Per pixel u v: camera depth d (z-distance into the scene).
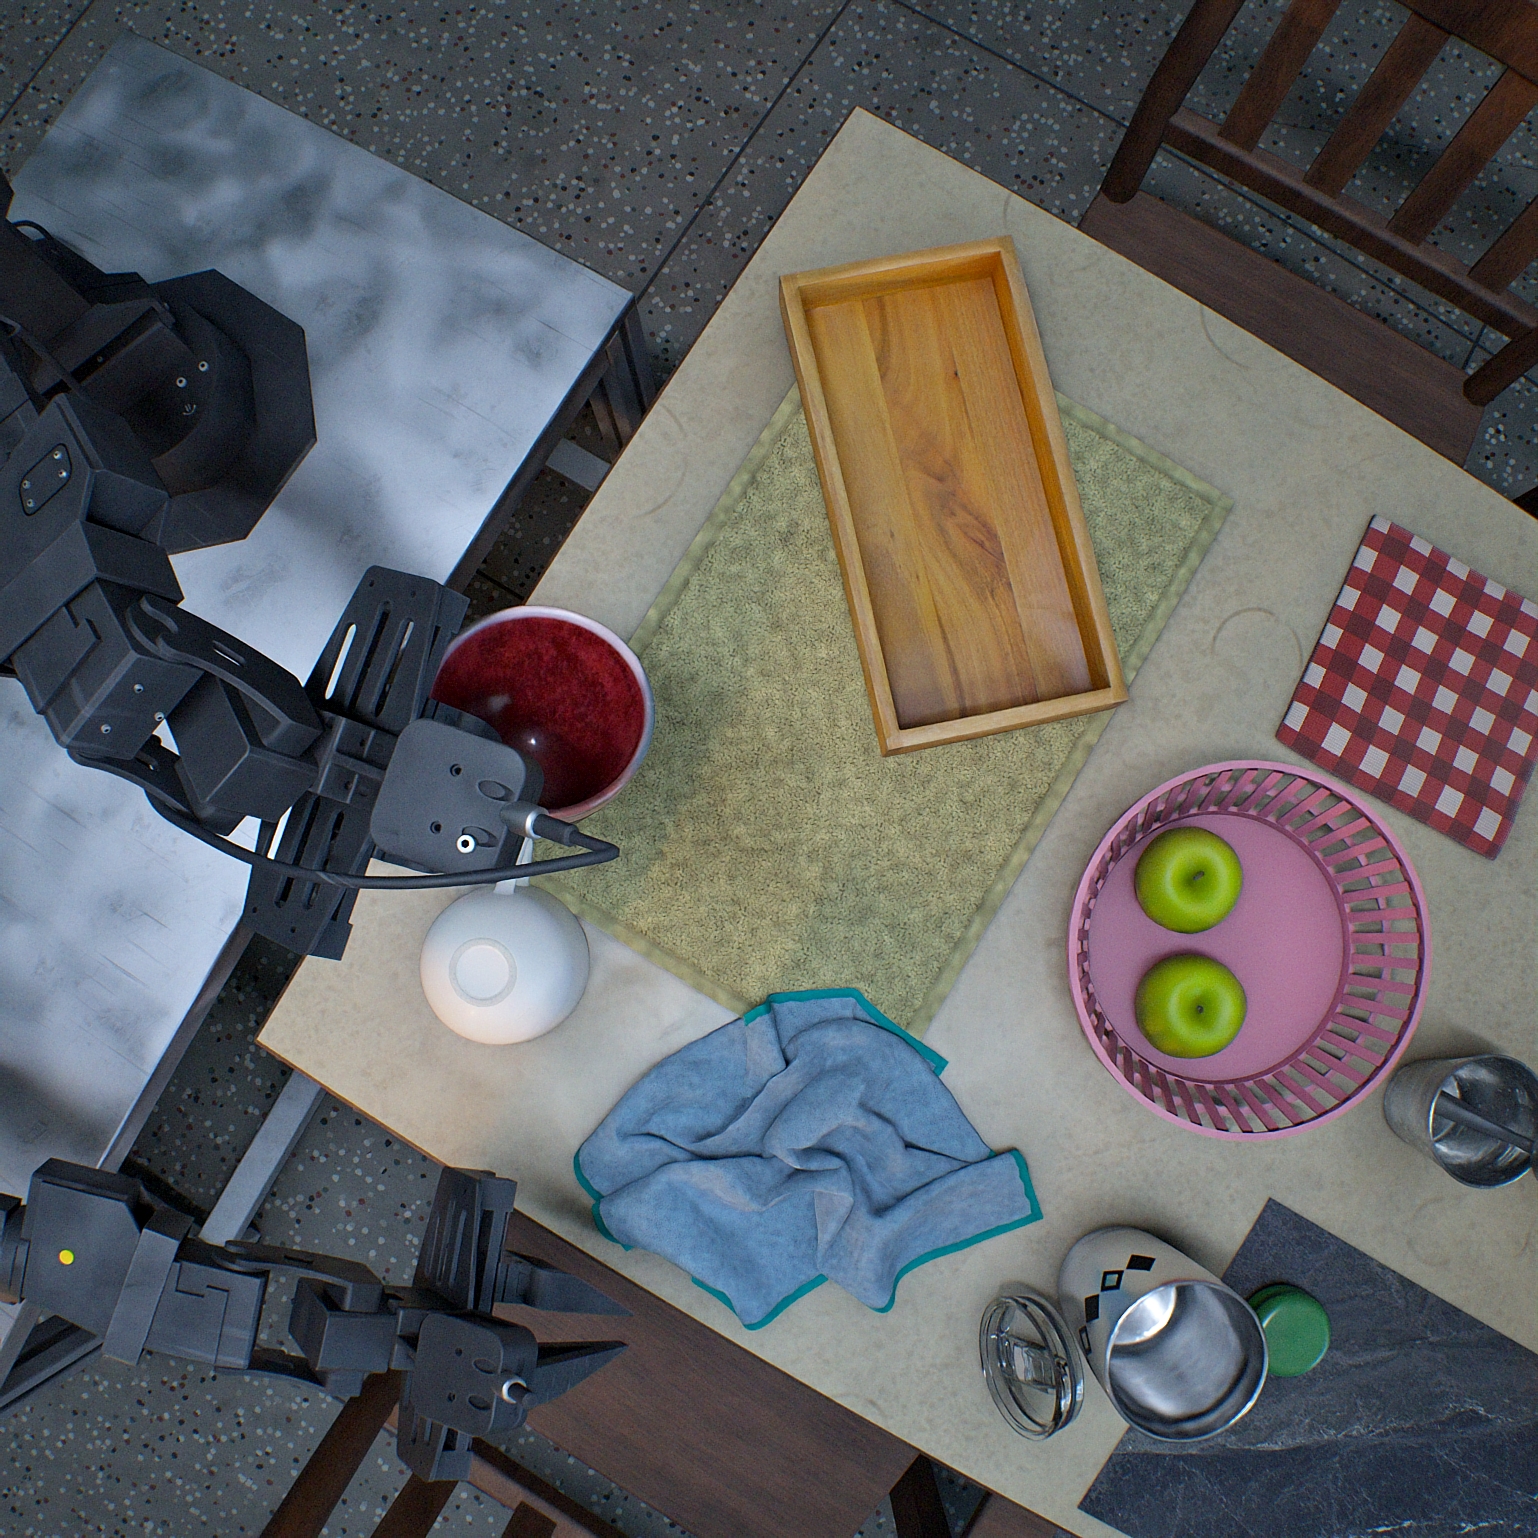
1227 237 1.309
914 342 0.961
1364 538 0.961
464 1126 0.928
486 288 1.029
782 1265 0.919
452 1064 0.931
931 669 0.941
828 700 0.950
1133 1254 0.826
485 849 0.490
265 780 0.504
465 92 1.778
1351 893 0.923
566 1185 0.925
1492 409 1.750
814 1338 0.917
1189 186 1.773
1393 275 1.765
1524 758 0.944
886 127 0.991
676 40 1.786
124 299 0.845
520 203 1.764
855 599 0.902
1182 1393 0.803
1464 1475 0.908
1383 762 0.944
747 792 0.944
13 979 0.982
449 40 1.785
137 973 0.983
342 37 1.785
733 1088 0.924
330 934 0.565
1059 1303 0.920
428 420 1.019
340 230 1.032
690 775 0.945
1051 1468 0.910
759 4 1.792
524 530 1.726
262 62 1.782
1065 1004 0.937
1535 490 1.357
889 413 0.956
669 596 0.955
